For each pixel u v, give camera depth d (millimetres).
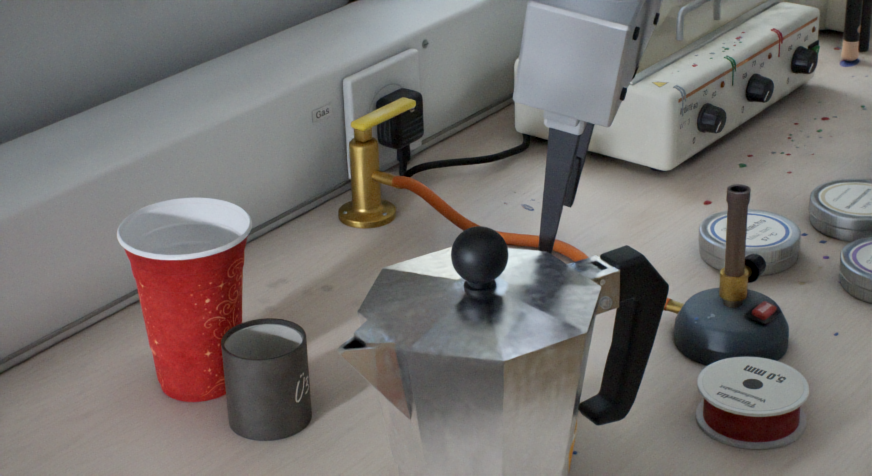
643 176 1308
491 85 1417
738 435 965
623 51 716
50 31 1171
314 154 1252
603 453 962
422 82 1338
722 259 1155
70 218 1074
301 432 991
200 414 1012
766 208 1249
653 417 995
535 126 1360
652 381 1032
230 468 959
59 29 1176
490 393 719
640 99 1284
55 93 1188
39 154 1113
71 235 1078
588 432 982
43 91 1179
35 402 1031
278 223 1239
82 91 1208
